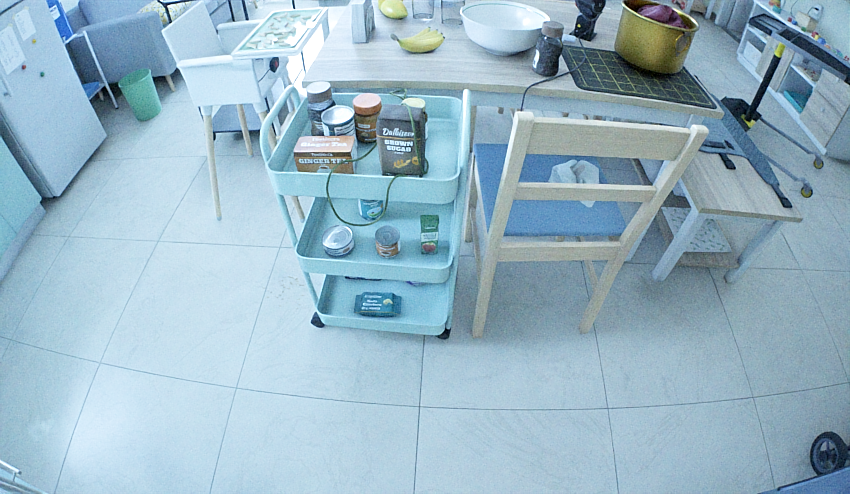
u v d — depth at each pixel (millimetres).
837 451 891
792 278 1525
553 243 1093
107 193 1884
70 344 1320
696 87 1088
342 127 899
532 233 1089
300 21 1354
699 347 1338
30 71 1484
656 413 1193
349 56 1142
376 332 1405
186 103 2434
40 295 1460
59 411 1142
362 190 857
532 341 1380
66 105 1789
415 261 1132
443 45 1188
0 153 1412
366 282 1432
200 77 1275
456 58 1128
